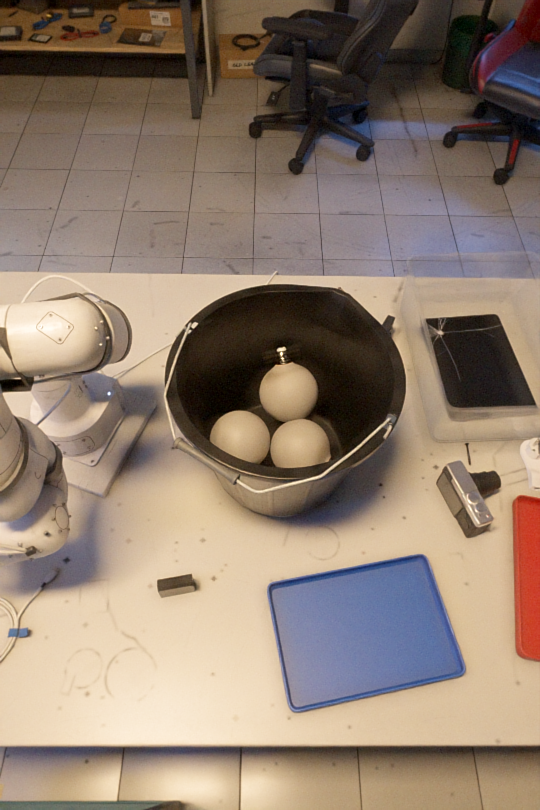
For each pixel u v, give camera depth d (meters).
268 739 0.772
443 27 3.212
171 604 0.866
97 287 1.224
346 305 0.863
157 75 3.227
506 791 1.411
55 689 0.799
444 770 1.433
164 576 0.889
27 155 2.794
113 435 1.004
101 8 3.007
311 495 0.832
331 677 0.812
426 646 0.838
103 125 2.947
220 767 1.426
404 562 0.904
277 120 2.827
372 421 0.848
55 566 0.894
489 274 2.405
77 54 3.320
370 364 0.857
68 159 2.783
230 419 0.900
